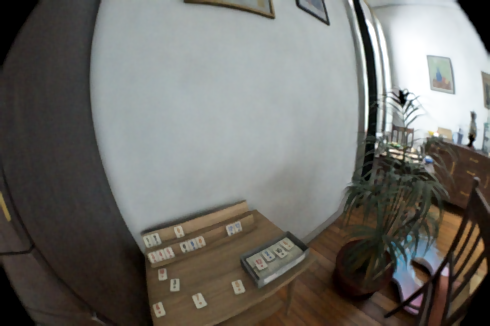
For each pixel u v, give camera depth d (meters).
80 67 0.196
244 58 0.517
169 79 0.410
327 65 0.778
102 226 0.262
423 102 1.134
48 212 0.092
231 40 0.469
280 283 0.350
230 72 0.507
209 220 0.544
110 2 0.185
